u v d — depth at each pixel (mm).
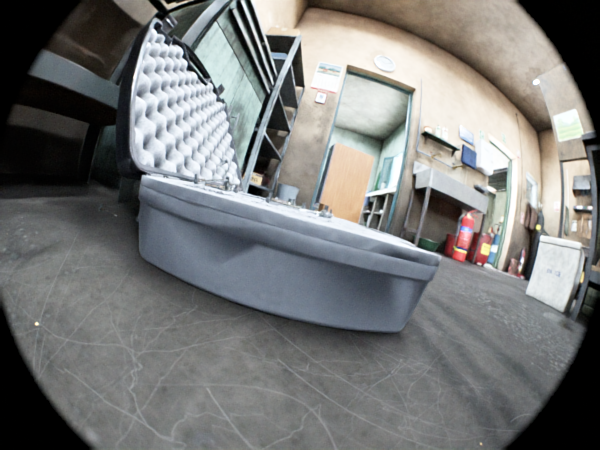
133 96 131
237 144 991
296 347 116
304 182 2068
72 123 274
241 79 754
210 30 390
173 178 207
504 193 3860
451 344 130
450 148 1850
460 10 699
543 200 1610
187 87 272
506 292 409
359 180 2160
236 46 577
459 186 1528
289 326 141
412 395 72
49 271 51
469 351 112
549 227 1388
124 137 134
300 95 1964
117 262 127
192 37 304
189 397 52
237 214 132
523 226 1809
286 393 74
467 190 1520
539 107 978
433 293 305
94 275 91
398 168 4535
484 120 1781
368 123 5051
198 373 69
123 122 132
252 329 124
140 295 106
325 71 1950
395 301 141
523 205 1786
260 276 140
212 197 132
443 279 455
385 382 88
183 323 103
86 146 336
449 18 997
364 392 79
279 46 1266
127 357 53
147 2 217
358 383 87
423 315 201
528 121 1577
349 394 78
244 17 492
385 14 1581
